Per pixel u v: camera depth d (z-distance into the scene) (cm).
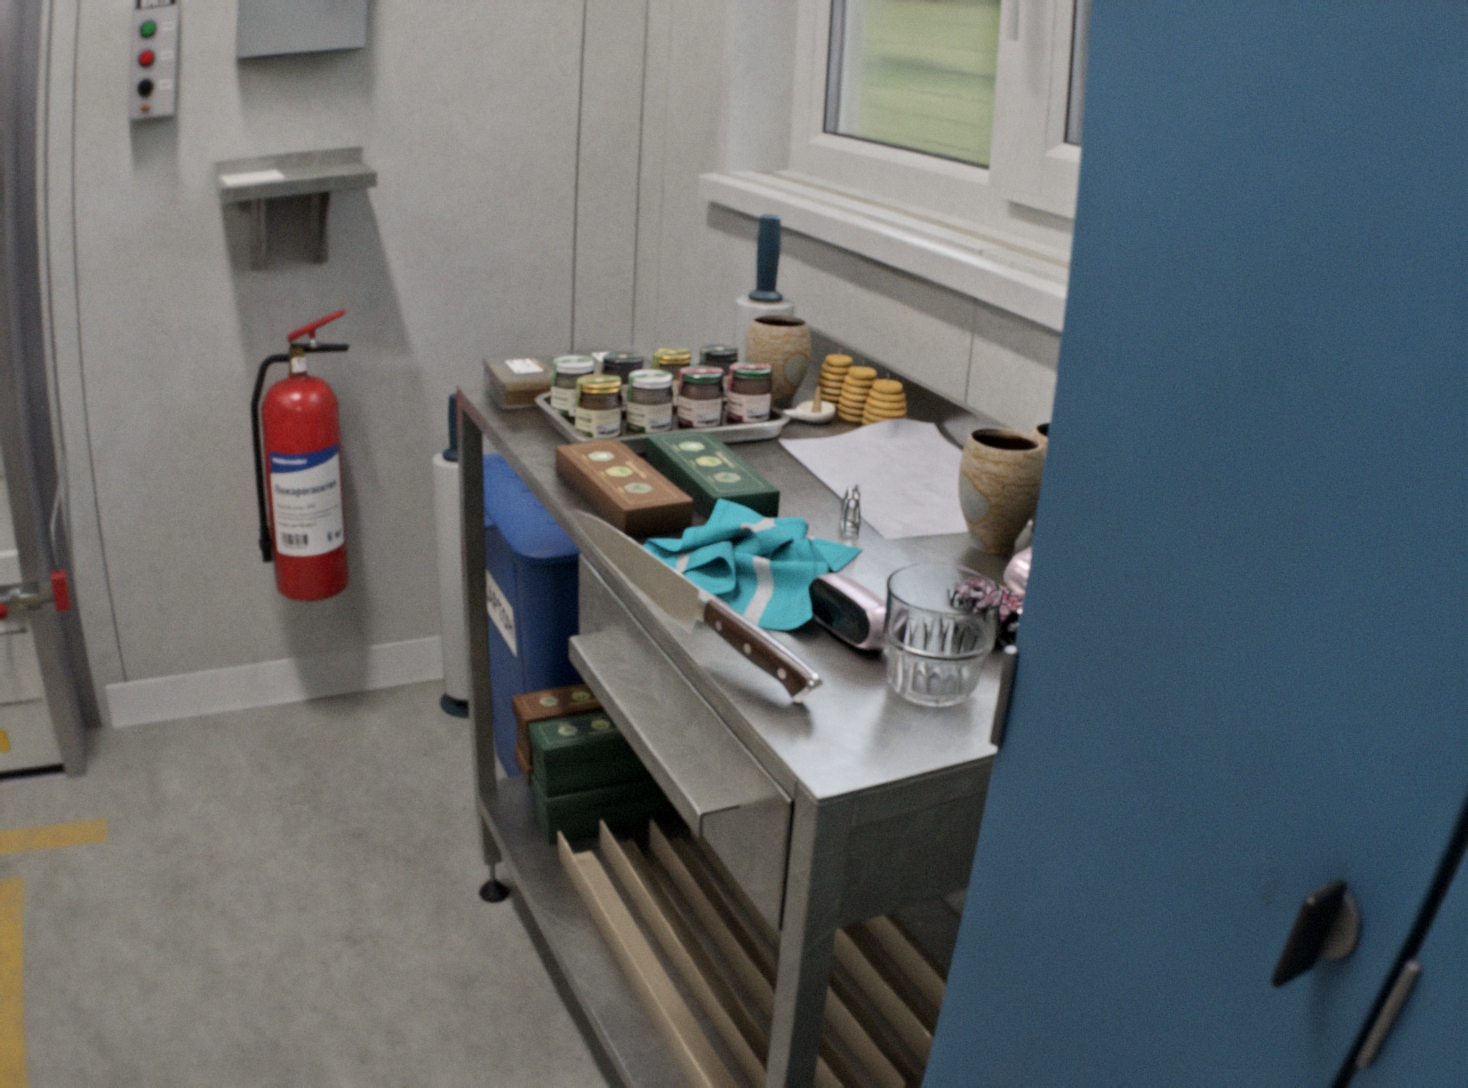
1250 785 50.5
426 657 258.1
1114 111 52.3
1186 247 49.9
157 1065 149.5
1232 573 50.4
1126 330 54.5
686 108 213.4
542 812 176.4
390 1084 155.1
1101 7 51.4
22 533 190.3
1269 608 48.6
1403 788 42.3
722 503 117.6
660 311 236.2
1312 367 44.6
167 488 218.8
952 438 151.6
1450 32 34.3
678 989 150.1
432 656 258.6
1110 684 58.9
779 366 155.8
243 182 187.2
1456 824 39.8
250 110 197.9
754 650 94.3
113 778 213.5
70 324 197.3
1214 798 52.7
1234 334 48.3
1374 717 43.6
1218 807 52.5
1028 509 118.0
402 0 201.9
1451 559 39.3
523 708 178.1
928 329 156.6
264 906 186.9
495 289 234.0
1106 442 57.0
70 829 196.7
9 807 199.1
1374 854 43.8
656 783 179.2
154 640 228.8
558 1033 168.8
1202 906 53.8
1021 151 148.3
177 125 192.5
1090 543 59.1
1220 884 52.6
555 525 187.4
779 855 88.3
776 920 90.5
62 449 204.4
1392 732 42.7
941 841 92.7
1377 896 43.6
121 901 181.6
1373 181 39.7
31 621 196.8
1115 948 60.1
